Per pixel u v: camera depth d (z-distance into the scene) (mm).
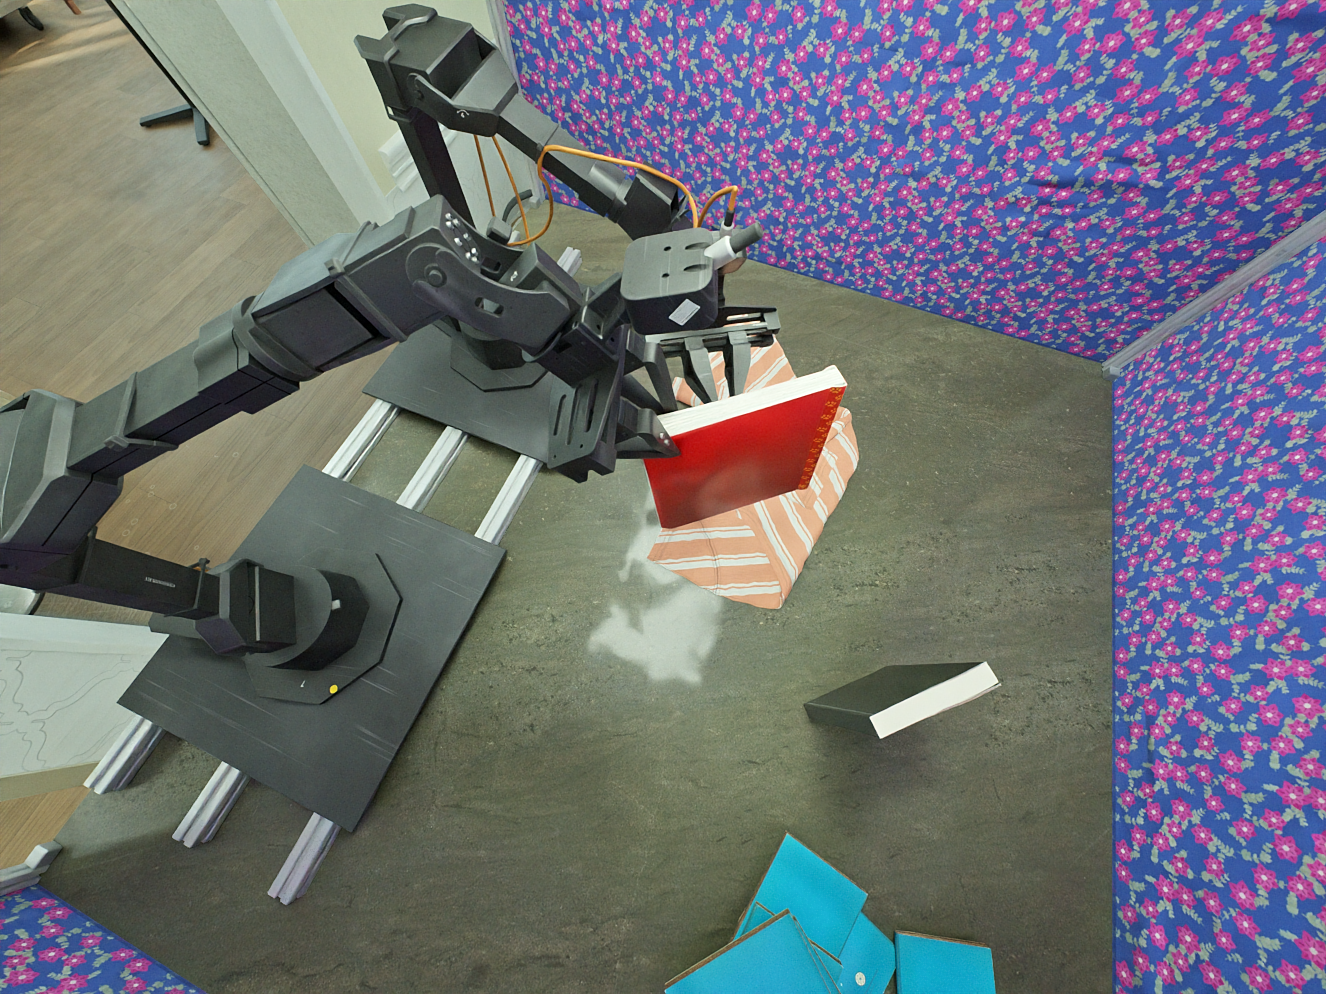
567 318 259
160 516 1659
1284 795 447
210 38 1228
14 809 1308
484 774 600
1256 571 534
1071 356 883
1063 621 685
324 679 602
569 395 296
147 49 2314
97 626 1088
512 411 778
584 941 535
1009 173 679
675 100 766
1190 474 652
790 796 594
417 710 597
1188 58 525
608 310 255
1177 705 563
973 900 554
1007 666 660
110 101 2651
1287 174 573
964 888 558
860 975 520
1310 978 392
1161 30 515
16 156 2447
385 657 622
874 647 668
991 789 600
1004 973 528
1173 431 701
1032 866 568
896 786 600
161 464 1741
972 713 635
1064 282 779
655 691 642
